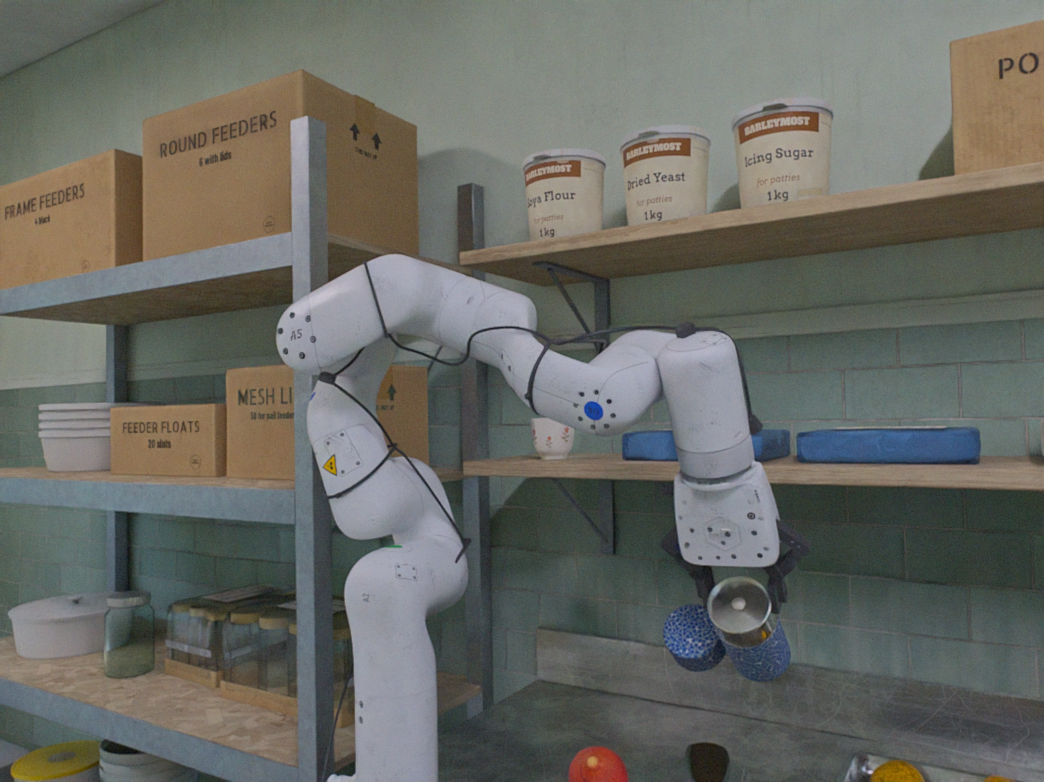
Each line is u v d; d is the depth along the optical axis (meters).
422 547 0.963
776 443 1.098
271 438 1.322
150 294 1.602
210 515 1.230
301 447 1.128
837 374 1.172
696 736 1.150
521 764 1.070
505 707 1.281
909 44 1.133
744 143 1.071
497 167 1.501
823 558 1.177
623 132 1.365
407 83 1.621
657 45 1.335
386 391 1.356
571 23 1.423
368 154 1.383
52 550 2.280
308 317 0.870
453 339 0.882
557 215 1.214
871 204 0.916
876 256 1.151
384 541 1.626
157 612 2.018
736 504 0.797
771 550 0.804
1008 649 1.053
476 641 1.452
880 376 1.141
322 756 1.112
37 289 1.507
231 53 1.912
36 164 2.372
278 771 1.141
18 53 2.321
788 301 1.215
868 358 1.150
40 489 1.489
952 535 1.090
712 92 1.284
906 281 1.130
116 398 2.069
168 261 1.296
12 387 2.407
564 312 1.420
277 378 1.318
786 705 1.185
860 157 1.165
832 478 0.933
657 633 1.312
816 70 1.199
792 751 1.093
